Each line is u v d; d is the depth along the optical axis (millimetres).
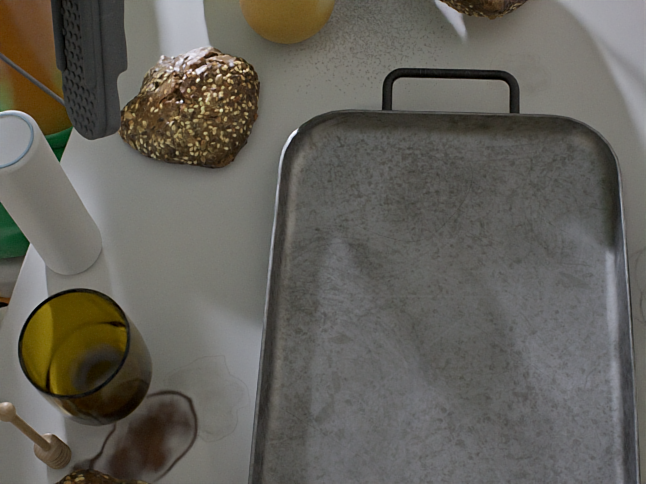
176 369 707
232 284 735
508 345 697
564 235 733
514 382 684
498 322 705
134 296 735
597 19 828
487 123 770
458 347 698
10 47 1180
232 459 674
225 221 760
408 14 841
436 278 724
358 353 701
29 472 677
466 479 655
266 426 675
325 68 820
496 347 696
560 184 753
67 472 676
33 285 745
